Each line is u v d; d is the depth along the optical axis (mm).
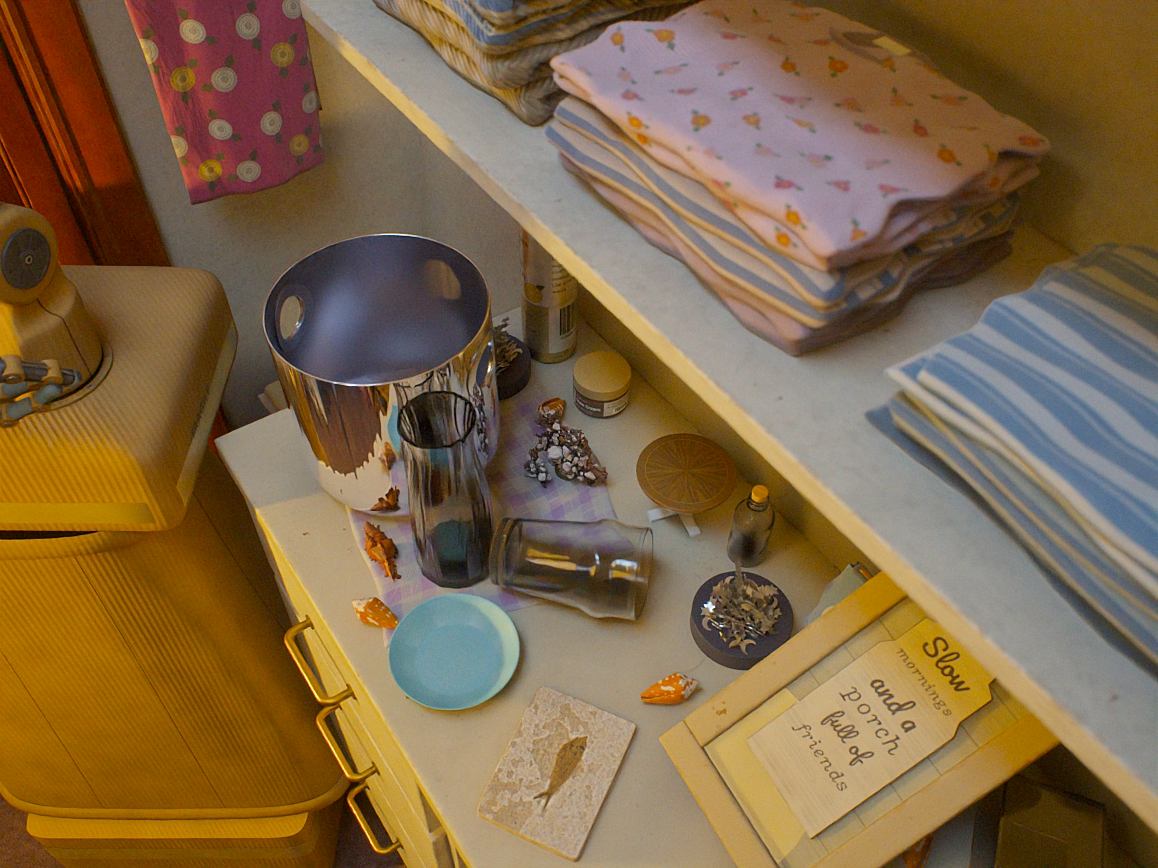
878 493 513
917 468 525
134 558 1068
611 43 618
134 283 1084
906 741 774
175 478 1000
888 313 598
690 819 842
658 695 902
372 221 1520
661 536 1032
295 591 1109
